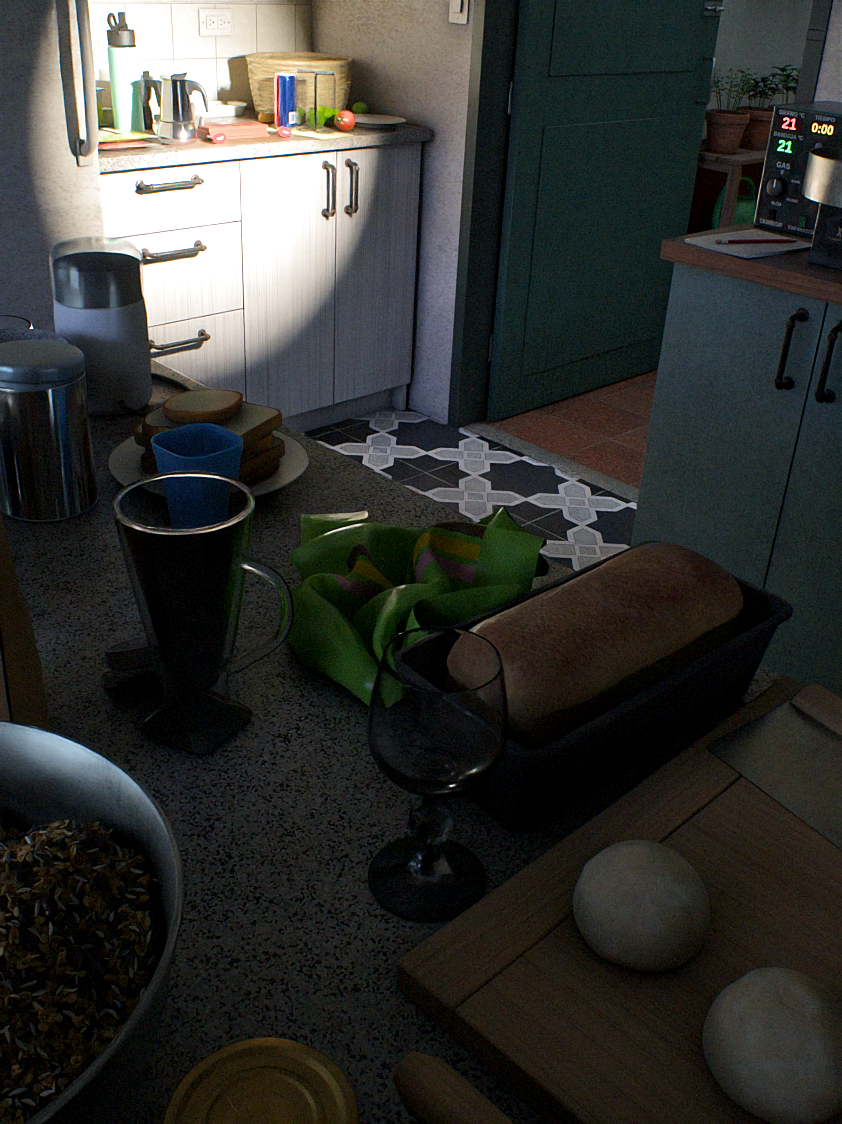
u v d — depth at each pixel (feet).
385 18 10.742
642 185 12.131
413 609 2.460
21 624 1.995
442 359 11.620
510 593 2.504
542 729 2.122
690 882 1.810
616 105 11.340
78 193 8.215
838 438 6.591
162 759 2.307
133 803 1.670
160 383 4.240
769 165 7.191
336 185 10.286
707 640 2.431
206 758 2.317
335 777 2.285
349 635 2.516
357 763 2.328
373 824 2.168
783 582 7.179
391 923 1.949
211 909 1.956
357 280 10.905
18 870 1.538
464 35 10.097
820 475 6.752
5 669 1.983
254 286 10.079
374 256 10.938
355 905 1.982
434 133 10.735
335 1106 1.248
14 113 7.664
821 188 6.129
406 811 2.205
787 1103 1.521
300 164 9.912
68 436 3.123
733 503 7.279
